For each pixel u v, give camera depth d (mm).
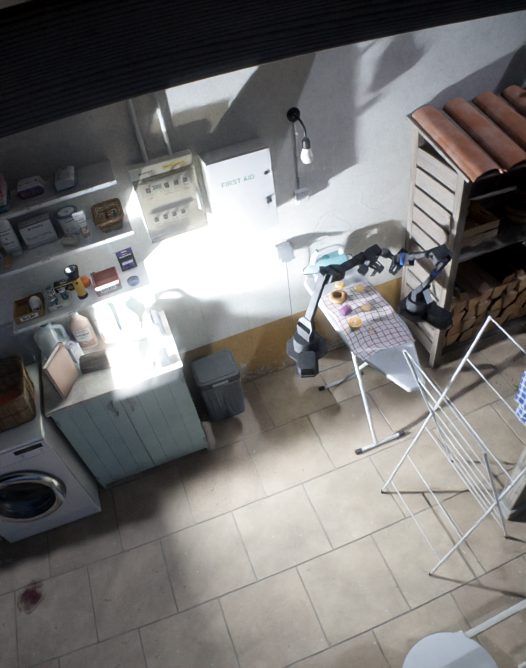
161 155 2333
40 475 2569
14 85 611
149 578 2703
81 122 2108
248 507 2932
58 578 2757
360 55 2323
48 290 2499
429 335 3342
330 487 2951
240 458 3174
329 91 2397
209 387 3108
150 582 2686
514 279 3249
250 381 3604
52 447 2520
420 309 2575
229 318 3158
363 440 3142
